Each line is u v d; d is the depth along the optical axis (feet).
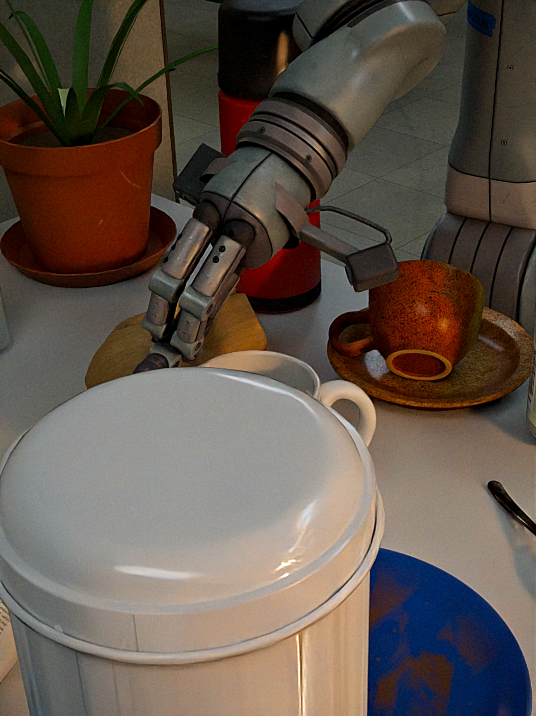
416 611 1.995
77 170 2.938
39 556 0.898
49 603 0.889
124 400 1.055
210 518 0.905
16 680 1.932
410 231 9.024
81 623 0.880
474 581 2.101
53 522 0.909
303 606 0.899
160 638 0.869
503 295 3.003
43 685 0.973
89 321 2.990
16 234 3.355
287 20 2.603
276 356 2.212
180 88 12.282
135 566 0.869
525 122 2.873
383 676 1.886
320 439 0.992
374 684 1.872
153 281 1.956
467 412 2.571
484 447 2.455
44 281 3.151
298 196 2.015
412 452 2.449
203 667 0.894
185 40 13.856
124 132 3.256
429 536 2.213
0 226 3.523
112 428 1.017
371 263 1.981
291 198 1.985
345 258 2.009
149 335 2.511
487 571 2.123
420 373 2.614
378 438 2.497
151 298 1.985
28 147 2.915
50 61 3.070
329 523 0.918
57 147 2.902
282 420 1.019
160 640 0.870
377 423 2.546
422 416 2.564
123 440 1.001
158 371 1.099
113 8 3.666
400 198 9.582
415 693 1.852
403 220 9.205
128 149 2.973
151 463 0.970
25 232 3.199
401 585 2.038
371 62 2.052
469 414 2.564
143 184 3.119
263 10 2.601
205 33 14.091
